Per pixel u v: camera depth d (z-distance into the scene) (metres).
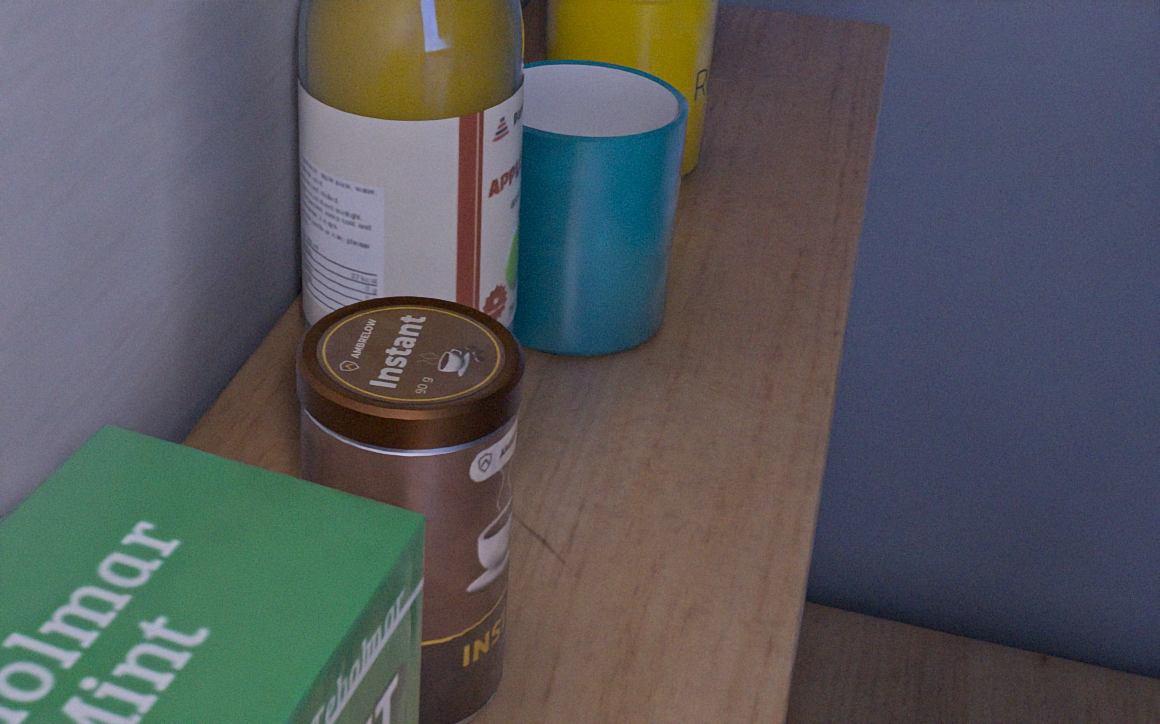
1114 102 1.054
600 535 0.549
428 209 0.554
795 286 0.710
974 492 1.172
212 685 0.284
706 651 0.498
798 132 0.864
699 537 0.549
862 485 1.198
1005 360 1.133
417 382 0.438
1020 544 1.173
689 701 0.479
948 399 1.155
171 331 0.588
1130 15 1.034
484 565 0.451
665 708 0.476
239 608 0.303
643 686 0.484
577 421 0.611
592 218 0.626
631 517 0.558
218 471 0.342
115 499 0.332
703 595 0.522
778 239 0.751
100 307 0.531
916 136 1.102
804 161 0.830
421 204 0.553
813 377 0.643
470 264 0.568
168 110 0.561
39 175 0.481
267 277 0.675
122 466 0.342
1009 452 1.153
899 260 1.134
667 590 0.524
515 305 0.606
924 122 1.097
